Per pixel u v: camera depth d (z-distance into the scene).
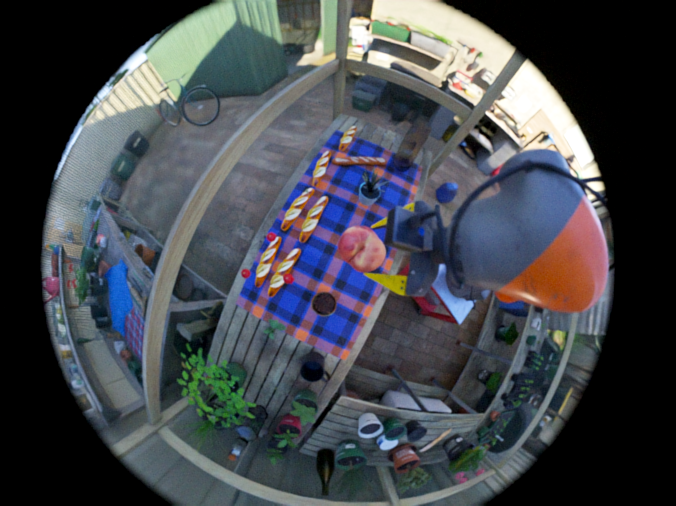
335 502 0.249
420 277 0.217
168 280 0.346
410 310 1.367
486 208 0.118
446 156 0.738
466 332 1.335
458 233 0.151
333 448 0.548
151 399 0.273
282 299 0.637
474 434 0.516
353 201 0.682
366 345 1.335
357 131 0.734
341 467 0.423
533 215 0.066
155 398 0.296
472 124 0.447
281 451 0.472
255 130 0.397
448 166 1.548
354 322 0.628
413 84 0.443
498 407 0.537
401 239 0.175
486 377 0.865
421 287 0.219
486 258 0.119
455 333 1.337
